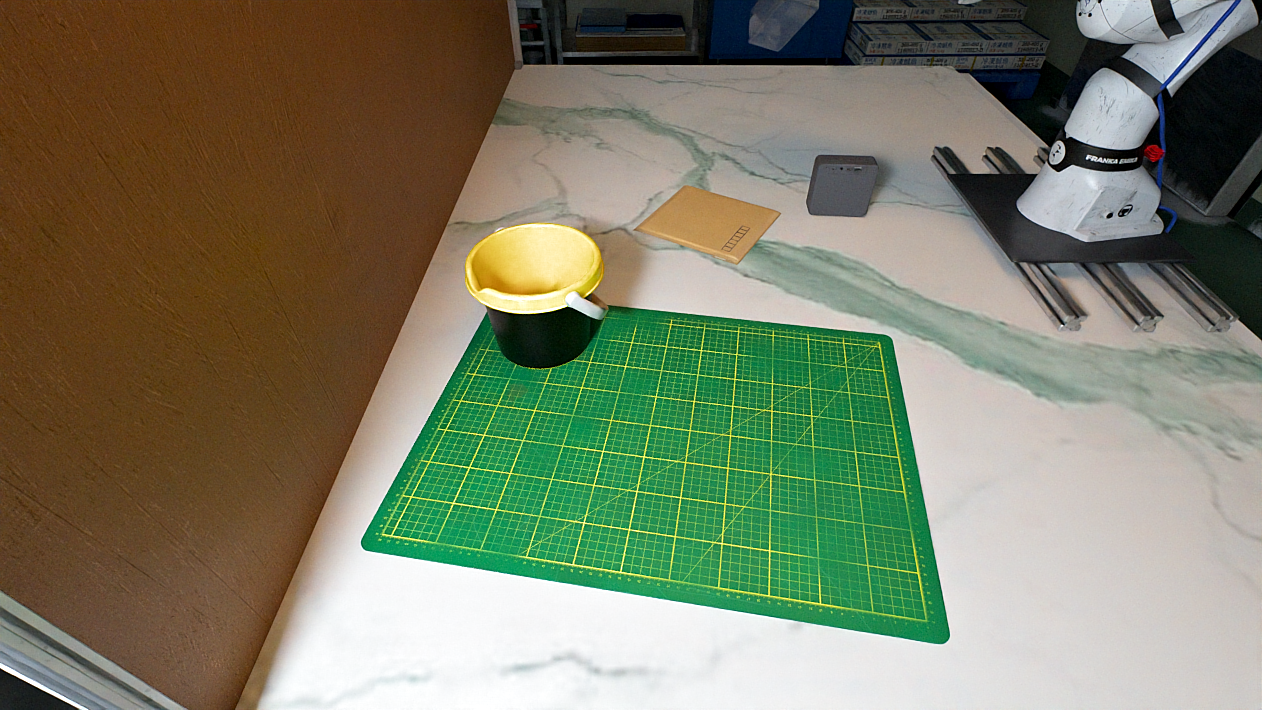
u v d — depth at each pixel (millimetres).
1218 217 2839
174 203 465
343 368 731
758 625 590
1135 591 615
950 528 666
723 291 973
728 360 854
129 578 425
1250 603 606
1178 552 646
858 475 714
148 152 440
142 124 434
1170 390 816
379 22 826
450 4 1132
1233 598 610
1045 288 930
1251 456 737
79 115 386
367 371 795
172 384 464
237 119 537
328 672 559
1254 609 602
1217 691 548
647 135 1395
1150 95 880
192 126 483
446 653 571
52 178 368
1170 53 871
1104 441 754
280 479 604
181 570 474
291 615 597
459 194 1194
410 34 937
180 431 472
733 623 592
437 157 1064
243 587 548
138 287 432
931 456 737
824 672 559
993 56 3752
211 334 505
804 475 714
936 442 752
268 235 582
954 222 1123
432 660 567
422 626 590
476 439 752
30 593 356
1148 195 995
